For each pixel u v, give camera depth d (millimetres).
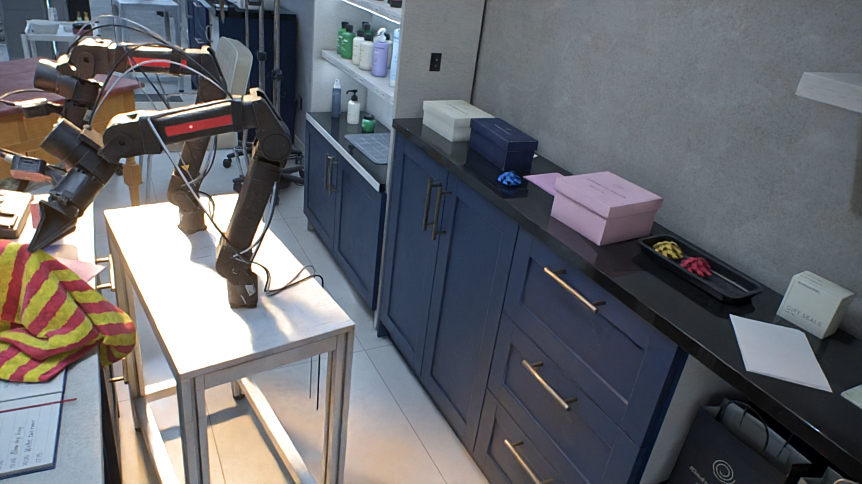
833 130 1095
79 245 1331
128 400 1958
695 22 1324
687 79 1358
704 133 1335
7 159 979
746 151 1251
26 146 2182
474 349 1727
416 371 2092
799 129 1149
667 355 1090
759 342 1029
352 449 1882
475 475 1846
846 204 1090
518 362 1534
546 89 1797
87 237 1366
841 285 1113
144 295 1234
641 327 1139
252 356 1114
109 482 1475
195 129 1046
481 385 1701
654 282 1186
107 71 1272
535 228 1378
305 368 2196
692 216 1387
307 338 1172
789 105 1161
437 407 2089
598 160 1636
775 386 929
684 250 1305
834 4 1071
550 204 1488
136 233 1458
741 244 1284
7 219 1338
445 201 1769
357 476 1792
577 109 1688
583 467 1348
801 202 1161
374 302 2377
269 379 2122
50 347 957
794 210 1175
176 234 1476
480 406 1719
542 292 1412
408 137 1916
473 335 1723
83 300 1015
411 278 2059
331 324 1219
